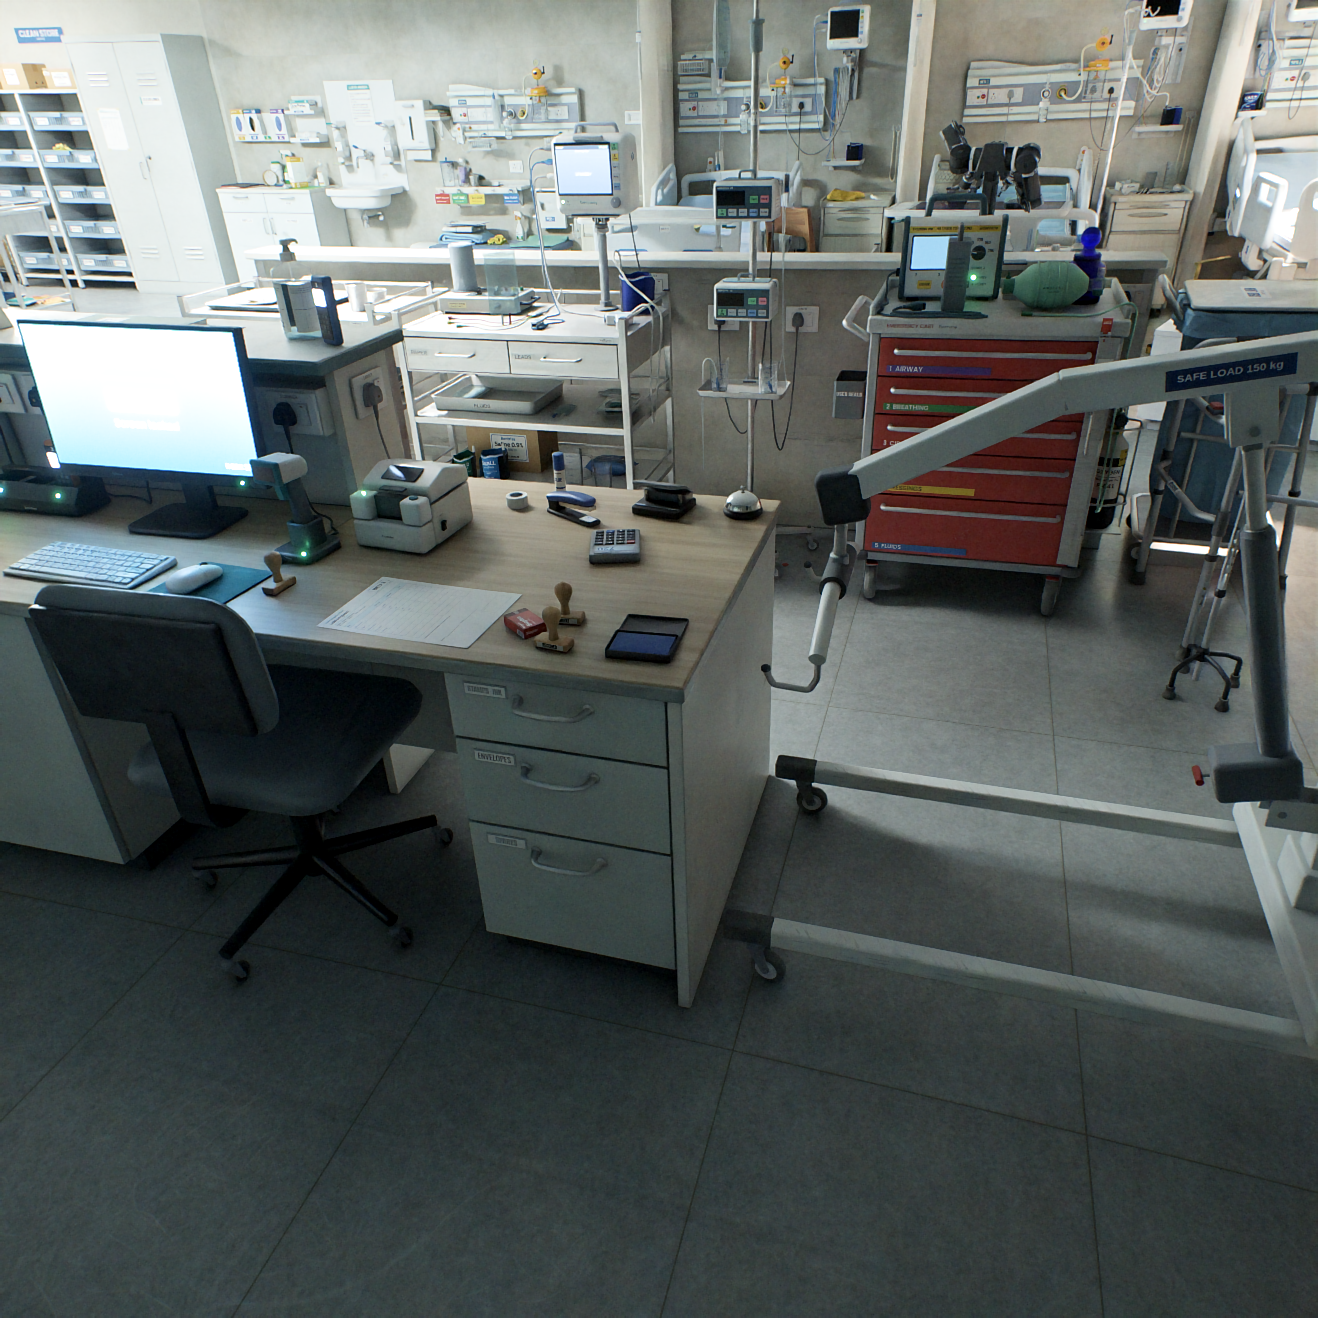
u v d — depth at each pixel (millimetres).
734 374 3735
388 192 8321
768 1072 1776
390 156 8349
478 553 1987
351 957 2046
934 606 3319
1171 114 6685
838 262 3413
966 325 2855
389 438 2291
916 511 3131
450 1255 1522
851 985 1939
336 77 8266
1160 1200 1565
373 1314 1457
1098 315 2812
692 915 1820
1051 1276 1472
